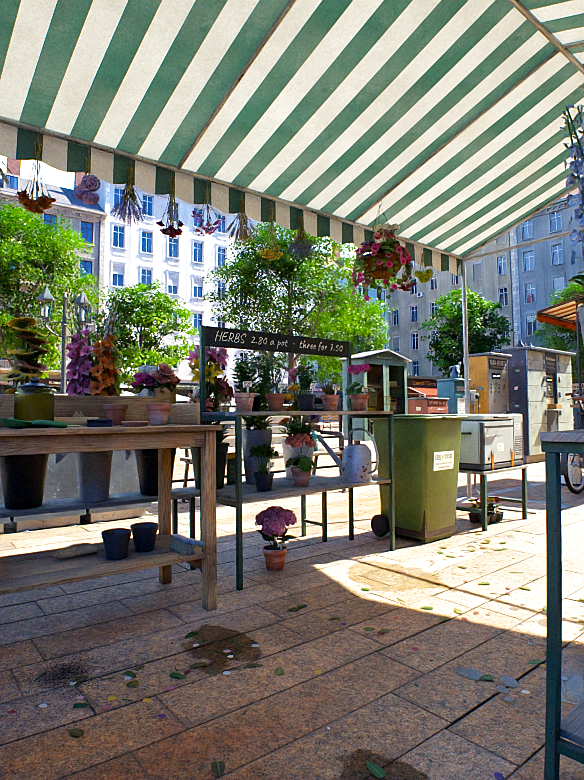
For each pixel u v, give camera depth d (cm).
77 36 203.2
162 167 283.7
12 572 191.2
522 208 403.1
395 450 343.0
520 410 825.3
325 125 279.2
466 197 371.5
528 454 813.0
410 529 335.3
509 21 237.6
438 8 224.2
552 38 247.5
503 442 382.9
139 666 168.5
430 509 329.5
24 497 231.1
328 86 254.5
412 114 283.8
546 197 394.7
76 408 237.1
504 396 802.5
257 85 247.6
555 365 882.4
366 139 295.8
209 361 302.5
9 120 233.8
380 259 339.6
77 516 395.9
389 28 229.4
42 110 235.1
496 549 310.2
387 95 266.7
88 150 259.2
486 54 253.8
